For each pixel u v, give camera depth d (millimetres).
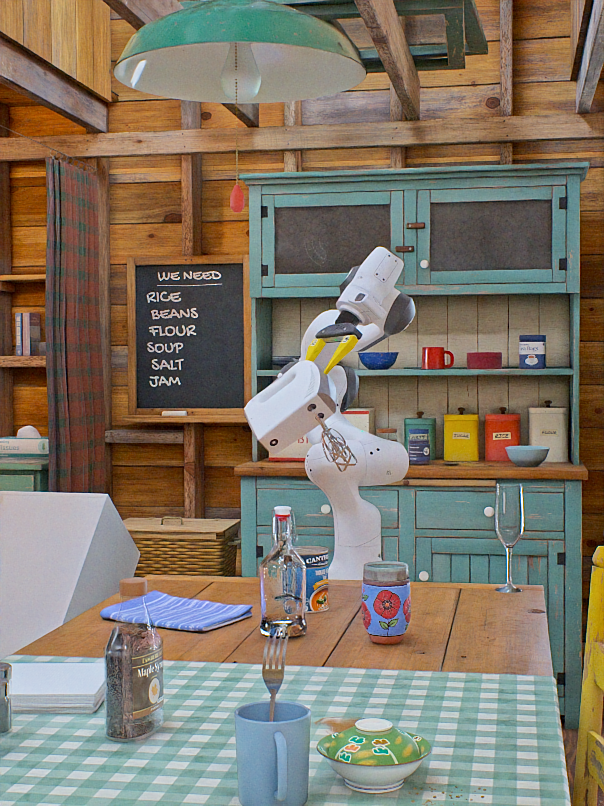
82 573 3676
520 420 4315
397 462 2836
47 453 4583
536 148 4525
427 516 4020
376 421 4502
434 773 1359
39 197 4880
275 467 4087
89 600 3723
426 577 3998
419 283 4159
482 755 1421
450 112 4577
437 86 4584
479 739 1480
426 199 4145
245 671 1811
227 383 4603
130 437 4690
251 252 4262
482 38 4012
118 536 3928
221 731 1518
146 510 4845
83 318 4457
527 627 2105
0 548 3791
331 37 1559
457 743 1465
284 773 1205
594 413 4519
